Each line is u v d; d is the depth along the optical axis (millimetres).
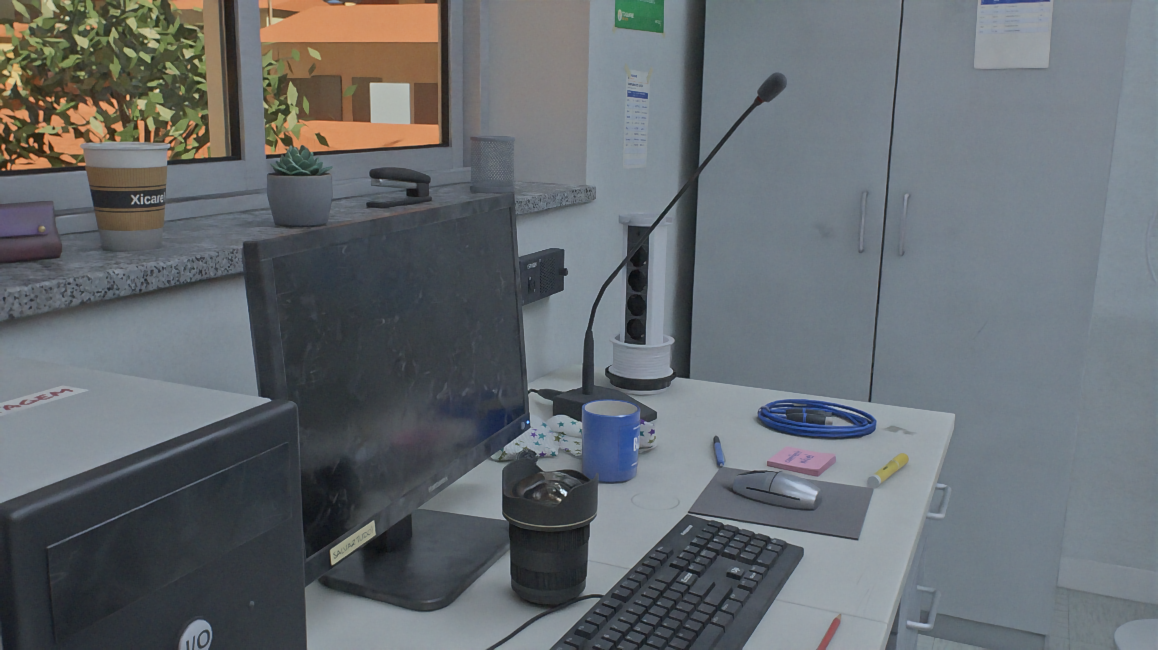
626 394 1729
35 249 1057
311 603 1069
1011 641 2483
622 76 2210
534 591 1053
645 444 1515
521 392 1358
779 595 1108
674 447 1569
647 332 1833
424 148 2023
